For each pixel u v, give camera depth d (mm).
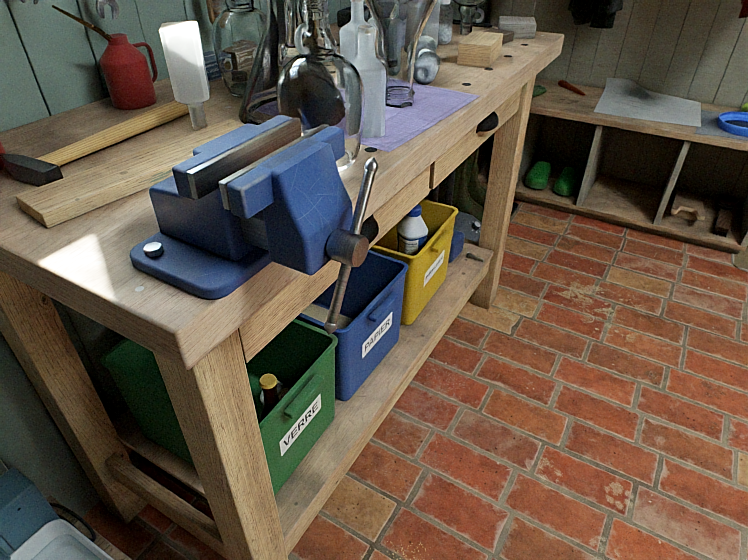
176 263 507
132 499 1198
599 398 1503
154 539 1185
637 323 1755
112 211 617
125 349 1015
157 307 476
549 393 1517
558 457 1347
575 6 2129
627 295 1875
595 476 1303
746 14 1616
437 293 1498
